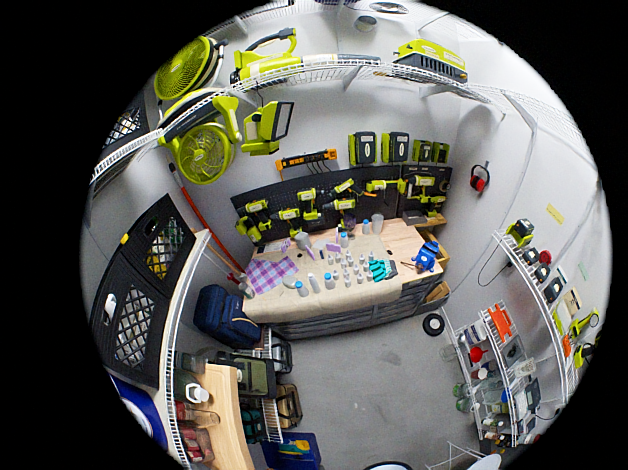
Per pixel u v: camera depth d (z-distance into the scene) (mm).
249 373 626
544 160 261
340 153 895
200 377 387
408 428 857
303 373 1326
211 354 755
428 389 1101
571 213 192
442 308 1571
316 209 1101
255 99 505
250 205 921
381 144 868
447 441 626
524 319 545
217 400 337
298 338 1475
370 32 253
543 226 398
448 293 1410
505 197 628
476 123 593
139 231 227
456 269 1286
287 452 642
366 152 796
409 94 611
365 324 1450
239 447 208
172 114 193
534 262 400
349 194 1090
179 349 498
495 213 746
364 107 681
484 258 924
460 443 551
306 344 1532
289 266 1064
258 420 564
